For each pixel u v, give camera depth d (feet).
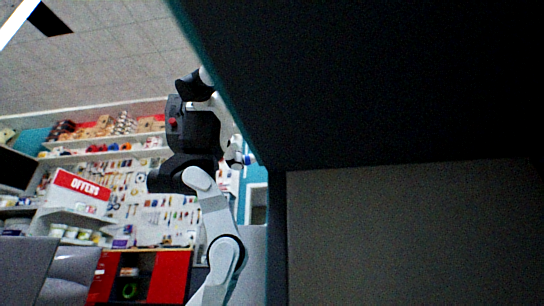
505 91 0.920
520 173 1.620
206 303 2.619
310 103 0.985
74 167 18.781
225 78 0.859
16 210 9.251
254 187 15.791
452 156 1.430
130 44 14.266
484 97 0.951
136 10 12.424
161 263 12.709
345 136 1.222
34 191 18.654
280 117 1.073
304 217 1.729
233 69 0.821
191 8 0.632
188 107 3.568
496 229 1.496
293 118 1.080
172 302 11.747
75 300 5.584
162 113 19.994
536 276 1.359
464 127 1.146
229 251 2.759
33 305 4.273
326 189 1.796
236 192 15.473
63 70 16.091
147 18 12.813
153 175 3.353
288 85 0.890
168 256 12.817
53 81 17.013
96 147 18.221
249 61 0.790
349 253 1.574
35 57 15.124
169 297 11.874
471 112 1.040
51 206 8.682
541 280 1.348
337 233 1.642
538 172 1.479
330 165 1.549
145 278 13.959
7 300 4.179
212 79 0.926
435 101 0.973
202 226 14.815
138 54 14.912
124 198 16.682
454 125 1.131
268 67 0.813
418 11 0.639
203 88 3.404
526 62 0.793
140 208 16.126
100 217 9.573
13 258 4.444
